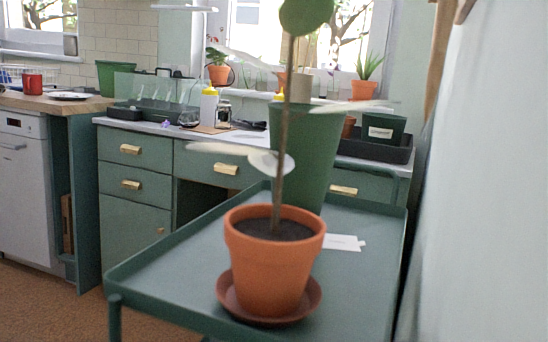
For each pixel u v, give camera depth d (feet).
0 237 6.125
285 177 2.745
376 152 4.188
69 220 5.755
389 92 5.357
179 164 4.928
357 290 2.036
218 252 2.299
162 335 5.178
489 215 0.887
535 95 0.699
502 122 0.932
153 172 5.106
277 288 1.649
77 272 5.711
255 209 1.950
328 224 2.891
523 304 0.563
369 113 5.169
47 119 5.333
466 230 1.149
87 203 5.633
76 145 5.263
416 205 5.560
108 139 5.257
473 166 1.240
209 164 4.769
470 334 0.850
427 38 5.041
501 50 1.120
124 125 5.049
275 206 1.740
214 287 1.936
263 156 2.099
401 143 5.301
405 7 5.053
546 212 0.542
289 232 1.790
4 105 5.307
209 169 4.785
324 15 1.282
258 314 1.720
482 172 1.069
